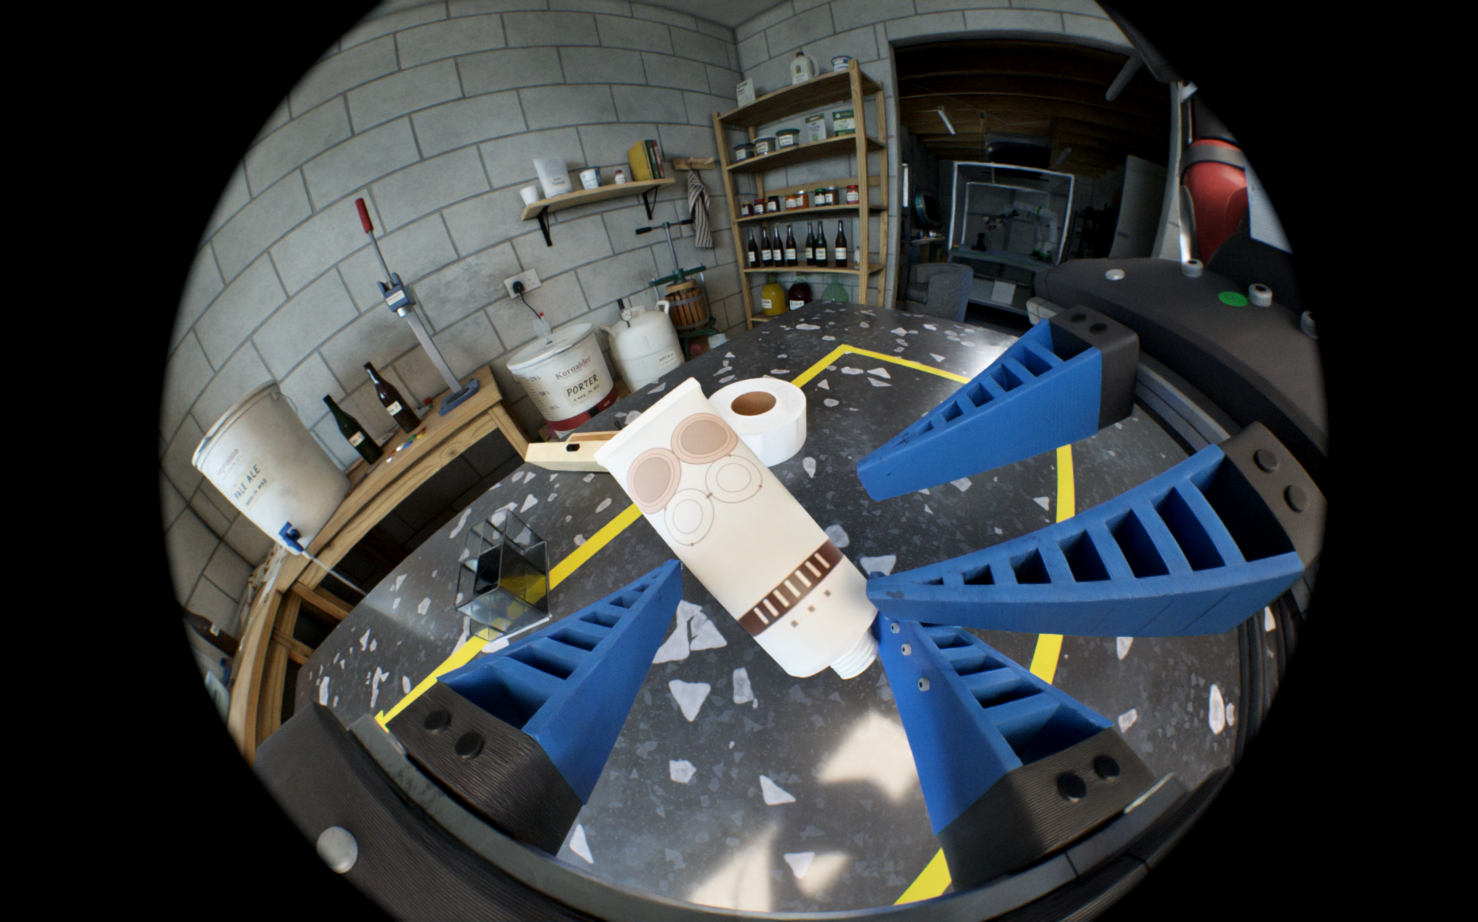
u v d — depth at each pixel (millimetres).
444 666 211
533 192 737
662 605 74
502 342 995
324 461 372
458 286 761
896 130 883
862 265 1243
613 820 120
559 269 1037
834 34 602
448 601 280
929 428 68
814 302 955
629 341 1022
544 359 776
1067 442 52
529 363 760
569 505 389
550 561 319
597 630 51
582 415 952
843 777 136
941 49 797
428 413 702
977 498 288
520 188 742
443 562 333
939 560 248
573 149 788
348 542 399
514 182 712
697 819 124
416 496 885
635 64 673
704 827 119
